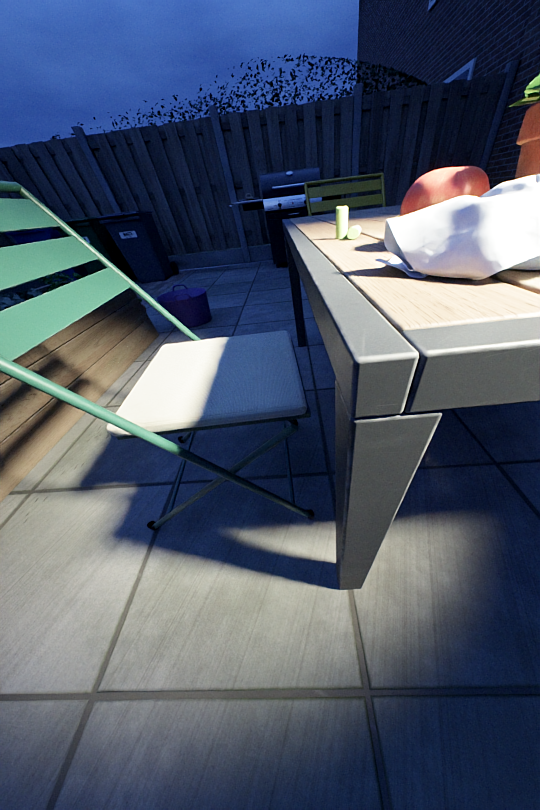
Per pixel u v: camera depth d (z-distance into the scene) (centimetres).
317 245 39.8
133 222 321.1
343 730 43.7
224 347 64.2
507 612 53.4
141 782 41.6
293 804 38.8
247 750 43.0
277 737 43.8
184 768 42.3
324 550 66.3
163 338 194.7
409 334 12.4
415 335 12.2
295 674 49.4
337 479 25.9
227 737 44.3
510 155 306.3
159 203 366.4
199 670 51.1
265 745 43.3
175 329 207.8
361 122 314.9
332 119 310.5
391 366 11.3
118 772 42.6
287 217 317.9
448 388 12.5
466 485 76.7
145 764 43.0
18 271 38.1
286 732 44.1
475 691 45.7
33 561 71.5
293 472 86.4
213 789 40.5
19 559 72.3
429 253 18.6
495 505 71.1
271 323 197.3
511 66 283.1
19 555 73.2
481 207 16.3
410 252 19.3
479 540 64.6
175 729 45.6
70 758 44.3
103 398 135.3
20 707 49.6
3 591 66.2
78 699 49.7
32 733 46.9
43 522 80.9
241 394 47.2
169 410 45.5
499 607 54.2
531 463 80.4
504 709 43.8
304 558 65.3
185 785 41.0
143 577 65.5
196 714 46.7
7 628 59.8
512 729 42.1
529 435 88.8
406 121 314.9
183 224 385.1
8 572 69.8
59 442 110.6
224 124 313.0
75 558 71.0
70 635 57.6
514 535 64.7
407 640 51.6
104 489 88.7
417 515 71.1
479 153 334.5
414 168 346.4
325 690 47.5
